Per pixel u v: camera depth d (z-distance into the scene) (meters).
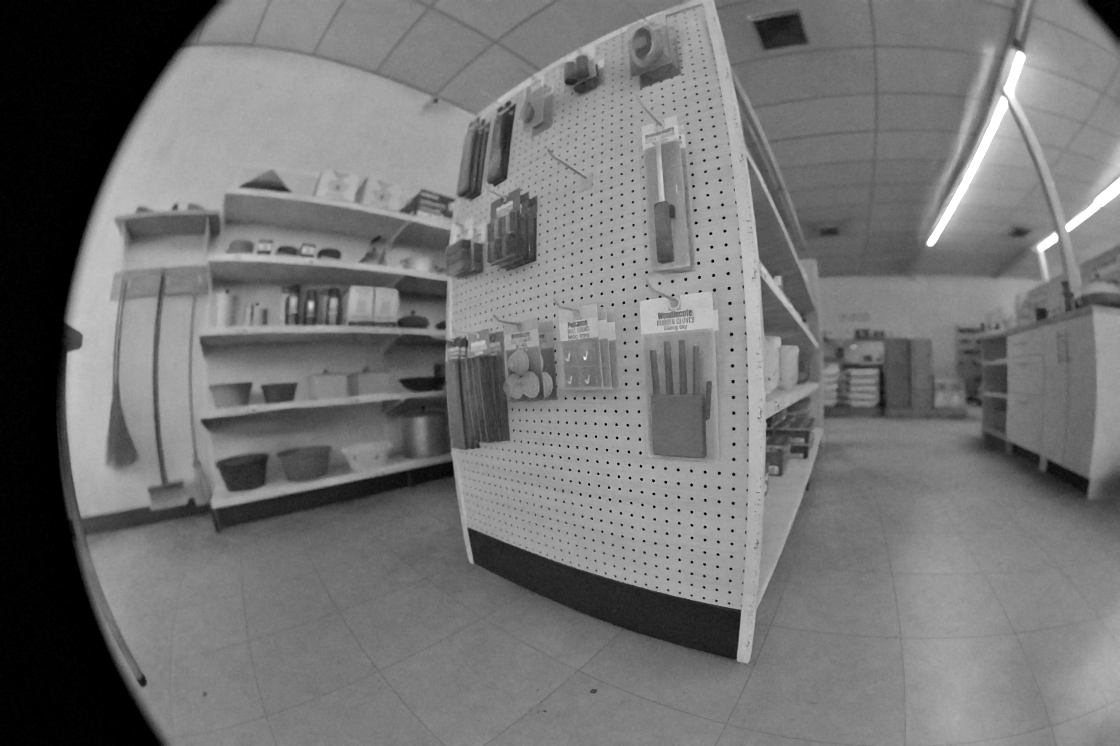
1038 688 0.245
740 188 0.531
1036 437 1.374
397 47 1.207
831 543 1.082
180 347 0.703
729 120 0.520
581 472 0.751
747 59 1.858
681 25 0.533
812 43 1.553
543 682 0.548
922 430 3.096
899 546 0.970
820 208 4.457
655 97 0.590
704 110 0.547
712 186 0.561
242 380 1.086
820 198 4.148
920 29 1.027
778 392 1.198
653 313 0.601
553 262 0.746
